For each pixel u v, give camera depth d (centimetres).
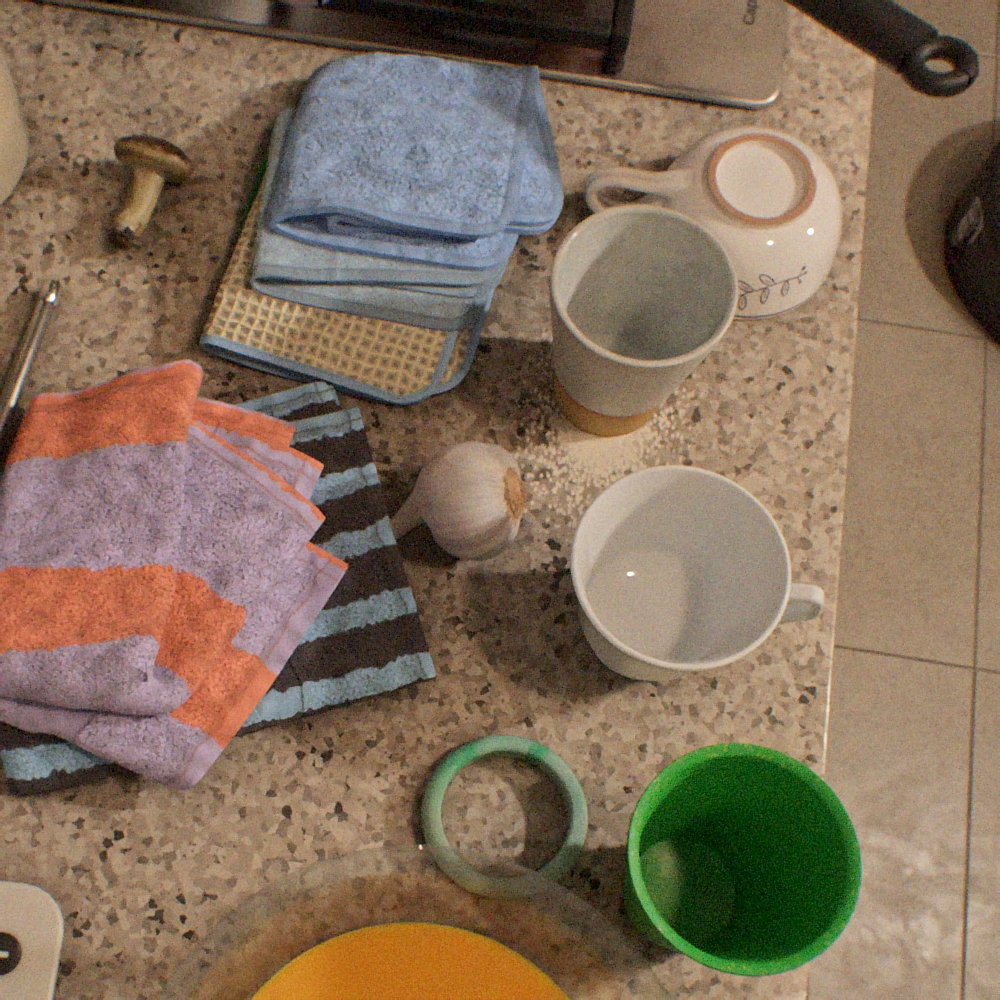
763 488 63.8
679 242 58.4
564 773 58.1
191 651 56.2
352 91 66.5
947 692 155.3
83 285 66.5
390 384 63.7
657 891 57.2
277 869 57.9
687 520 57.7
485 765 59.4
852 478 163.4
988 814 151.0
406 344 63.6
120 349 65.4
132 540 57.3
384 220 62.6
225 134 69.4
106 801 58.6
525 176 64.7
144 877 57.7
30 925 55.2
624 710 60.3
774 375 65.7
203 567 57.9
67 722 56.3
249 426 61.8
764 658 61.2
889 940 146.5
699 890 57.3
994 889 148.4
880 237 174.0
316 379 64.7
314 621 59.7
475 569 62.3
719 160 63.9
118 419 59.3
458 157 63.9
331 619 59.7
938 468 164.0
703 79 70.3
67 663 54.5
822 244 64.0
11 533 57.9
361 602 60.0
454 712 60.2
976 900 148.0
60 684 54.5
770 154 64.5
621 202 67.3
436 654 61.0
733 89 70.1
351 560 60.4
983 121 179.9
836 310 66.9
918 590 159.0
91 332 65.7
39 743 57.3
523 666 60.9
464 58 70.4
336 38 70.7
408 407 64.8
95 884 57.5
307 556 60.2
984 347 169.4
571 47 70.7
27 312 66.0
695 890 57.3
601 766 59.5
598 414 61.9
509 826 58.6
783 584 53.9
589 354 55.9
